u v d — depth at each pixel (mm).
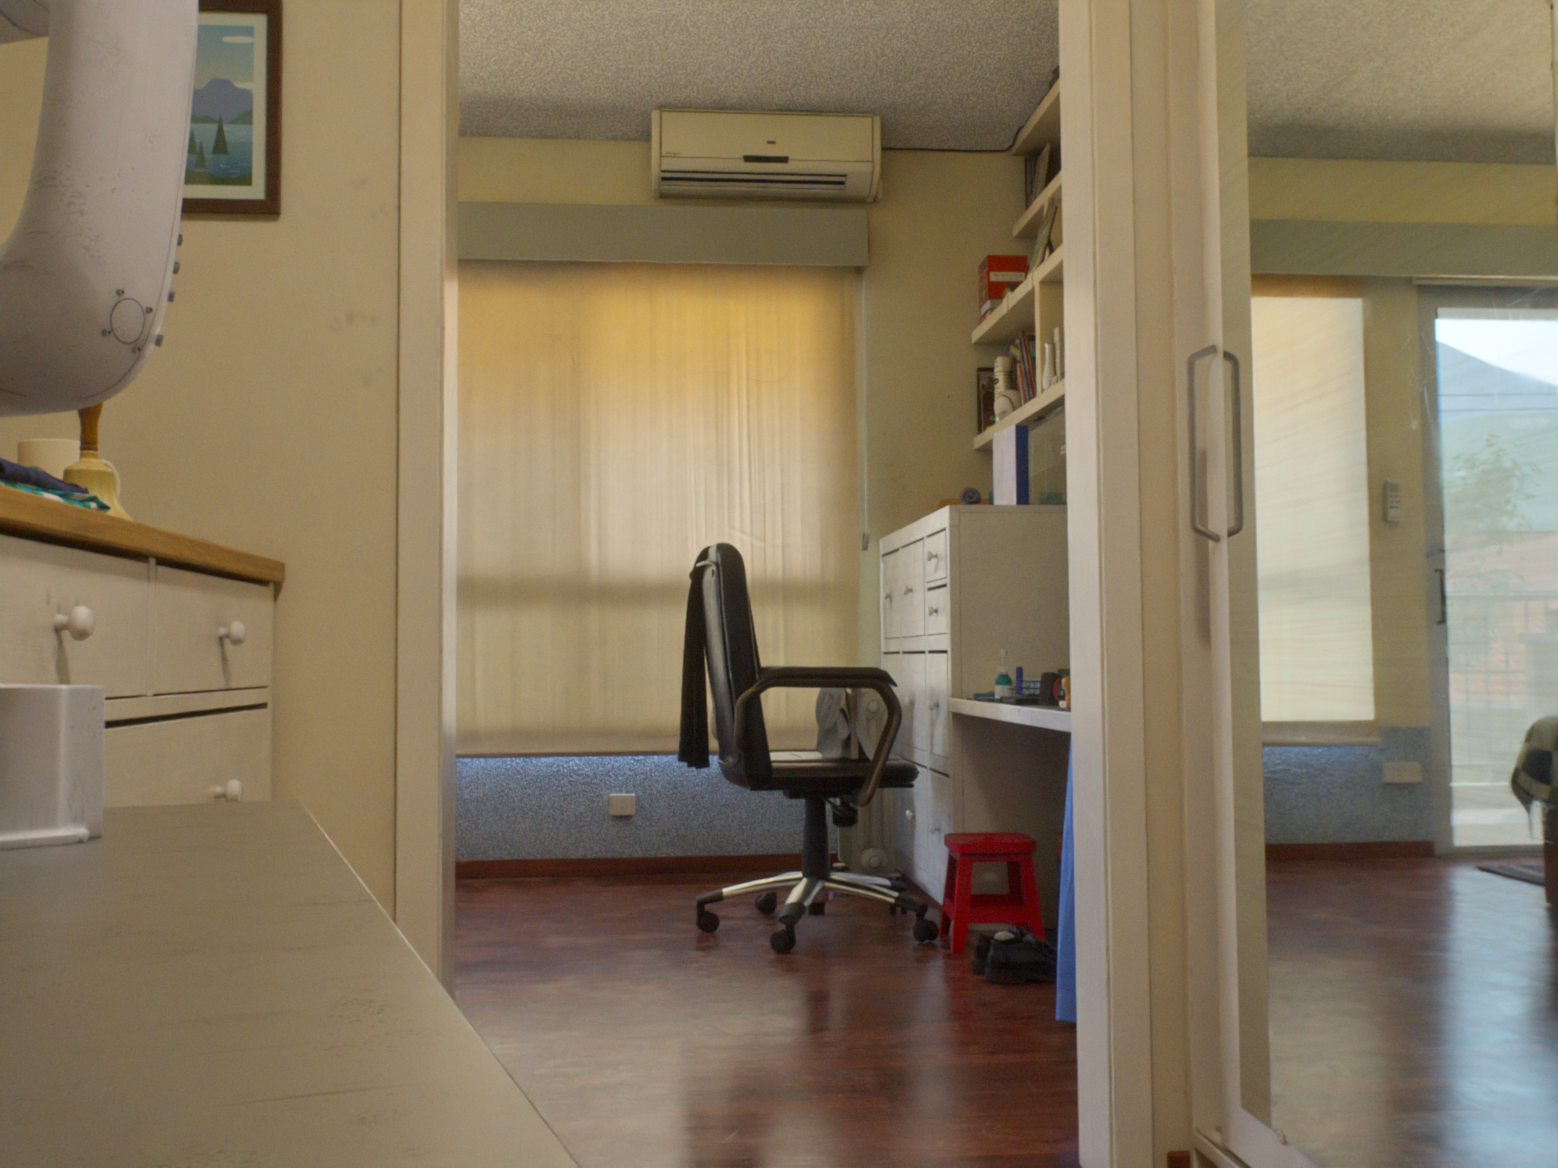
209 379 2047
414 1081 307
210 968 422
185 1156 261
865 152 5330
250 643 1906
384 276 2078
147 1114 286
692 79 5163
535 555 5313
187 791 1639
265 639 1983
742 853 5359
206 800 1711
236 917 505
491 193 5402
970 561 4244
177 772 1603
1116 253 2168
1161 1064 2124
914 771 4062
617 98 5239
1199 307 2163
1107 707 2132
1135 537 2148
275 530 2045
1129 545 2147
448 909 2111
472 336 5334
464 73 5093
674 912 4524
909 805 4869
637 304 5399
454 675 2186
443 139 2095
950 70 5170
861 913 4481
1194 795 2122
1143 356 2179
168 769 1573
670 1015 3217
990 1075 2737
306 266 2068
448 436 2123
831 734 4202
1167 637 2159
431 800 2032
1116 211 2172
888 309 5522
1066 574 4269
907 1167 2247
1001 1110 2525
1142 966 2115
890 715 3983
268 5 2068
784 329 5446
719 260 5336
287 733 2031
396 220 2084
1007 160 5598
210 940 464
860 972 3641
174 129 719
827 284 5468
